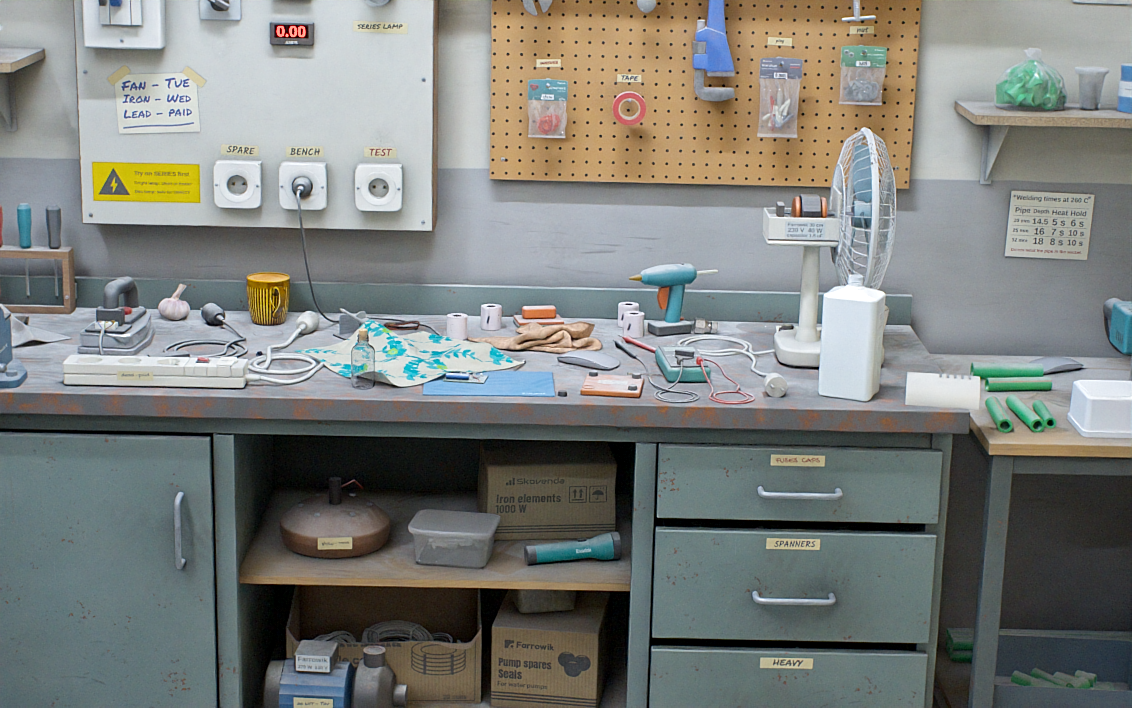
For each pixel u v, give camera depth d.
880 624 3.387
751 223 3.827
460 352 3.503
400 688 3.563
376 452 3.890
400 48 3.628
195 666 3.402
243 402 3.269
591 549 3.530
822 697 3.422
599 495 3.644
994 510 3.354
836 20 3.704
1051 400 3.572
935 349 3.893
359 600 3.939
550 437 3.323
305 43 3.611
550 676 3.679
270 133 3.667
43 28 3.725
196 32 3.619
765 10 3.698
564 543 3.529
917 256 3.845
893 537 3.347
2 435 3.295
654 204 3.816
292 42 3.610
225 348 3.533
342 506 3.572
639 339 3.691
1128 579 4.018
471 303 3.829
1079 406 3.393
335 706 3.527
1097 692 3.601
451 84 3.755
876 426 3.284
